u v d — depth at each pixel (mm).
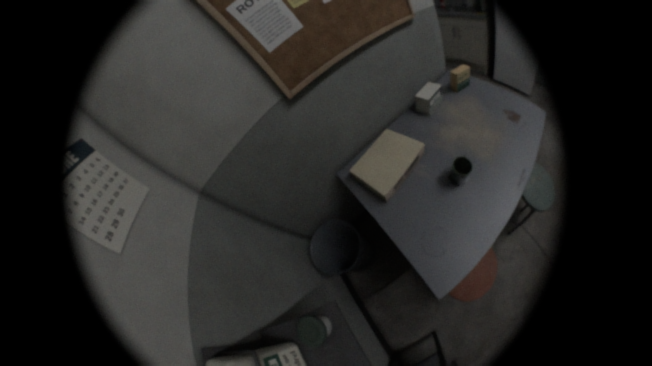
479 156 426
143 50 176
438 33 494
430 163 561
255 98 460
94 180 145
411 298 807
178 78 299
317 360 219
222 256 456
